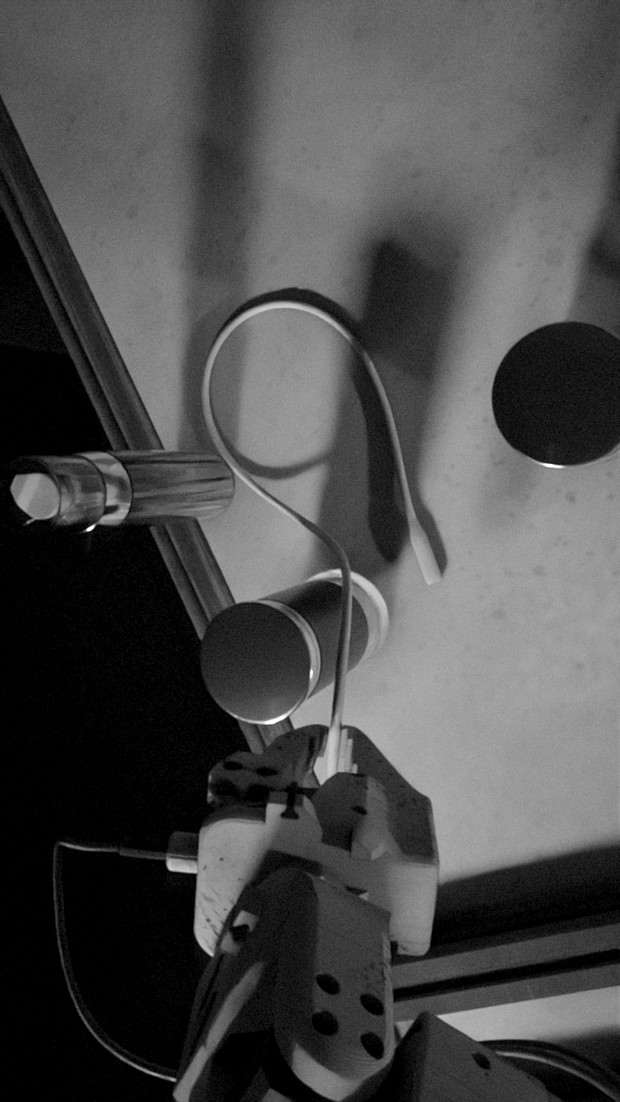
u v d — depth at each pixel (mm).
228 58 491
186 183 507
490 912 479
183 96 503
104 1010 1517
